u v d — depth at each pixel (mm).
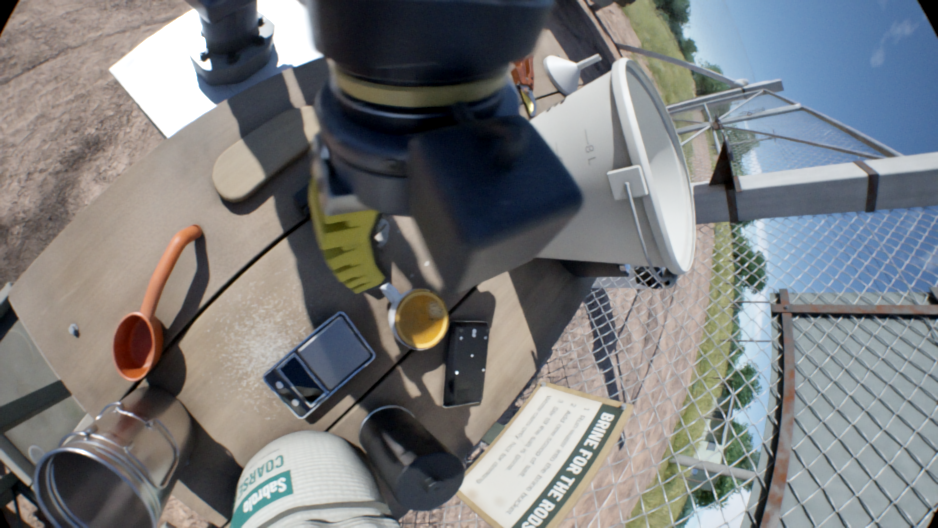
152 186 150
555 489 253
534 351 466
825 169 390
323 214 69
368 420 275
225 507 165
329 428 277
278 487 147
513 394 438
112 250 121
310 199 83
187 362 177
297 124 240
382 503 171
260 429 220
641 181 189
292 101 246
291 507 132
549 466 287
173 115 222
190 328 184
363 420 278
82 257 93
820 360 257
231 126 204
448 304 371
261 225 238
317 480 167
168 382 158
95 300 105
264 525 110
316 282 276
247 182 214
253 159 215
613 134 204
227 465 184
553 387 403
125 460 59
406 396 332
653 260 255
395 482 187
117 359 107
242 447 201
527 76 463
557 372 1610
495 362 416
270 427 228
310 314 270
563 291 514
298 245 264
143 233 147
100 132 293
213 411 188
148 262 152
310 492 152
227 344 210
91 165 291
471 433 388
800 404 247
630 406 294
